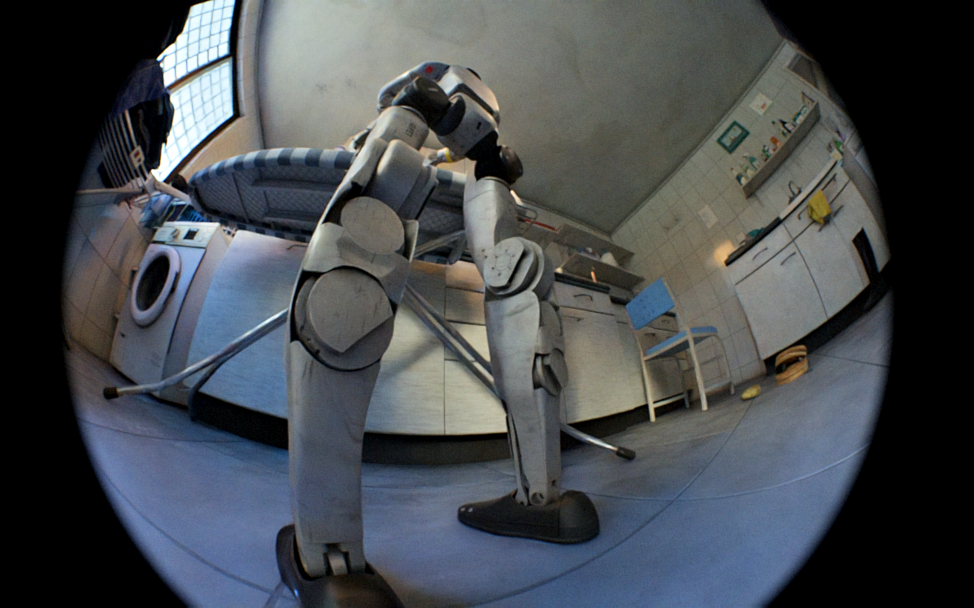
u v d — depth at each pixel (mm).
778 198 776
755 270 880
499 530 205
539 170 2153
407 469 631
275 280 738
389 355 802
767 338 758
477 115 396
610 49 975
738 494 95
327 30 738
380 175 169
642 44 835
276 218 669
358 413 116
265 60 718
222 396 477
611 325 1308
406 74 545
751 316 900
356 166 159
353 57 1026
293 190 589
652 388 1354
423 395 782
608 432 1047
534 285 317
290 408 100
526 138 1843
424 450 752
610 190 2309
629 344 1445
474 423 797
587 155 1952
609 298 1418
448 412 784
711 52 555
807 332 451
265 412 539
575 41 986
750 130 840
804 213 419
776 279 712
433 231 899
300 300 107
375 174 168
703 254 1659
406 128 281
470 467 695
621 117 1524
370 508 270
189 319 533
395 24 858
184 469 105
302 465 83
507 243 338
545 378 258
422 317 688
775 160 651
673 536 100
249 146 1230
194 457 160
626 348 1415
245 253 716
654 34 702
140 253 372
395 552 153
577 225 2699
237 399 504
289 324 108
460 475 573
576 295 1281
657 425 904
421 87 310
